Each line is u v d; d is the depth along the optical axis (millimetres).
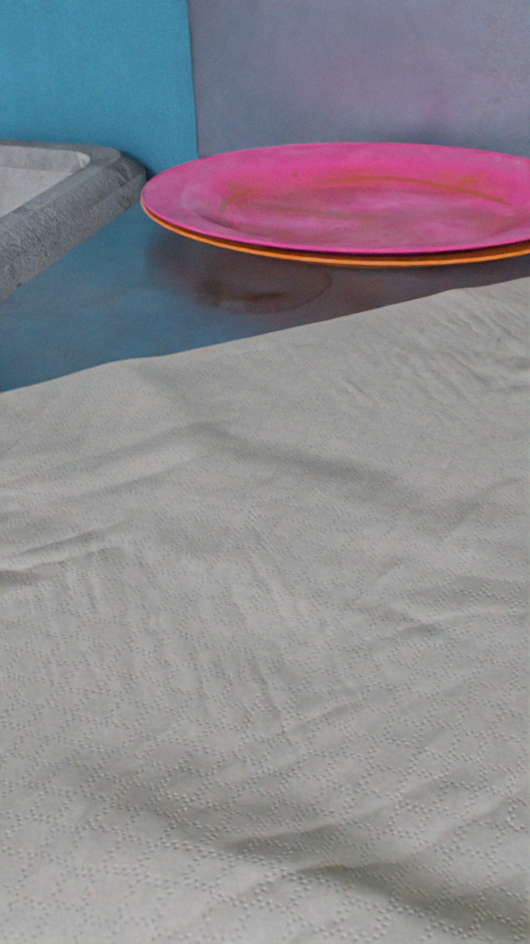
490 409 488
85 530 423
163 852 284
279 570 398
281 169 730
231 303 597
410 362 528
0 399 512
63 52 837
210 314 586
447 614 374
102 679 354
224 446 467
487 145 741
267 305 593
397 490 438
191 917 271
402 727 331
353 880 276
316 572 396
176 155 847
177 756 324
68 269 645
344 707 339
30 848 293
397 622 372
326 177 729
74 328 578
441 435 471
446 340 547
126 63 824
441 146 732
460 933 263
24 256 704
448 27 713
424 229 651
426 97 739
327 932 264
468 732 328
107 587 393
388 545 408
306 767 320
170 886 277
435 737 327
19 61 853
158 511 432
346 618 375
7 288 692
